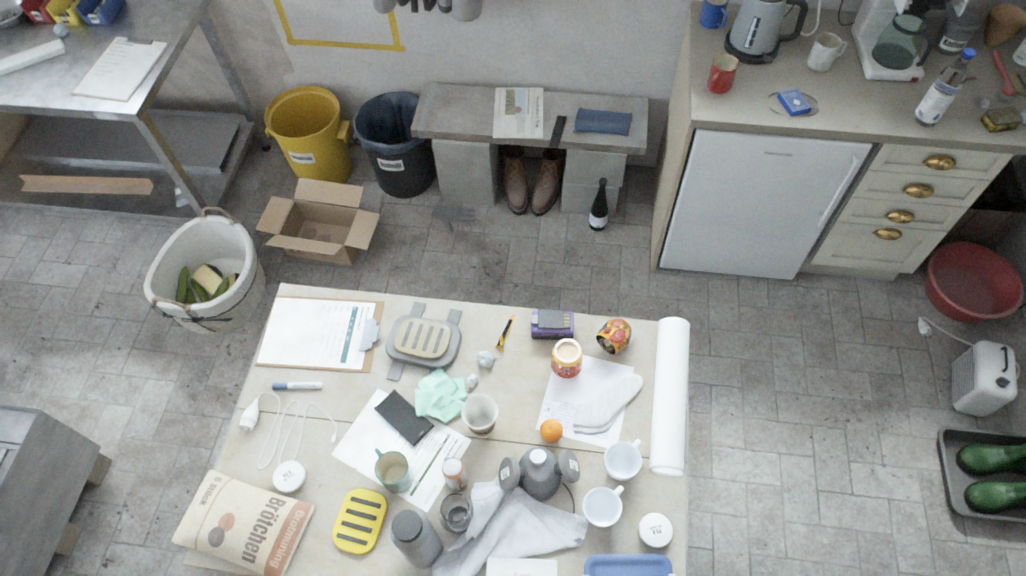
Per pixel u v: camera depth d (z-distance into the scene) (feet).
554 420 5.652
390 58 9.303
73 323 9.266
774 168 7.388
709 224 8.357
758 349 8.768
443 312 6.398
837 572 7.336
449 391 5.940
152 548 7.672
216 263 9.664
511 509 5.384
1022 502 7.431
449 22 8.672
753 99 7.058
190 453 8.250
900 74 7.039
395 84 9.698
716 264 9.051
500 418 5.832
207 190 9.589
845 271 9.228
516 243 9.755
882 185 7.482
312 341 6.261
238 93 9.802
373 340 6.199
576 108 9.101
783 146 7.096
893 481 7.830
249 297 9.013
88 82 7.679
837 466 7.943
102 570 7.558
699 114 6.965
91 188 9.660
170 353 8.980
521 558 5.230
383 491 5.531
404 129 10.132
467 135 8.939
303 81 9.881
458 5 7.782
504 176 10.054
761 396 8.429
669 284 9.322
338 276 9.546
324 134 9.387
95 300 9.452
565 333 6.089
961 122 6.813
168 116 10.272
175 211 9.406
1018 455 7.544
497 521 5.341
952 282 9.194
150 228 10.094
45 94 7.618
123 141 10.023
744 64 7.341
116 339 9.115
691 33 7.632
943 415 8.227
